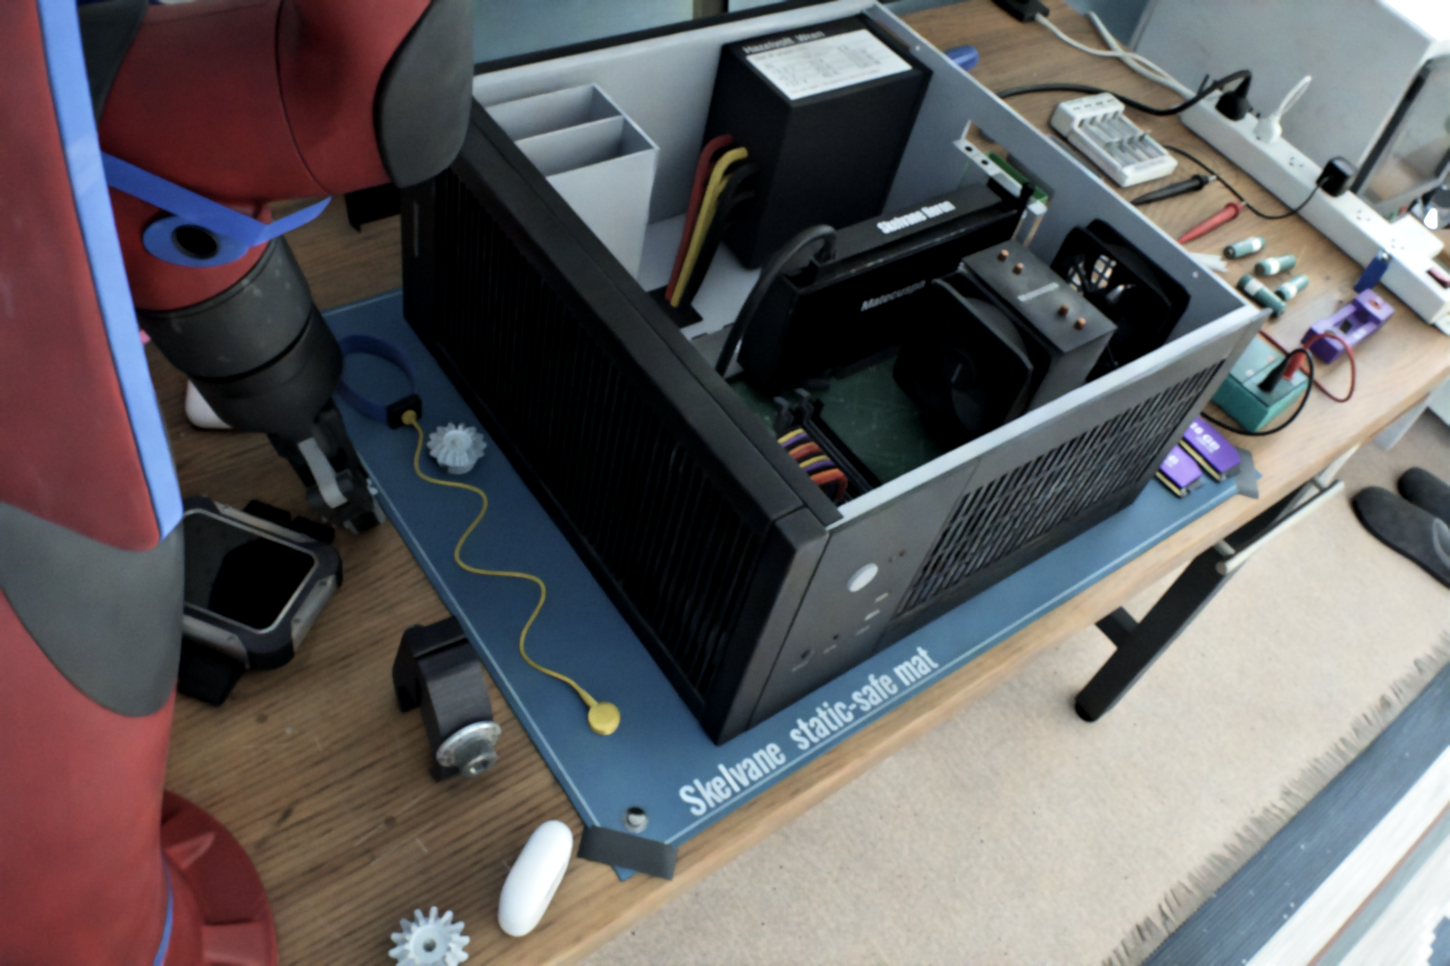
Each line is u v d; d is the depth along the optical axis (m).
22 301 0.188
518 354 0.726
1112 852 1.615
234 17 0.442
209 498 0.689
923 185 0.928
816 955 1.450
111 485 0.224
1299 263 1.137
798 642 0.631
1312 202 1.176
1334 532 2.105
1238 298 0.741
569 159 0.765
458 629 0.600
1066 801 1.652
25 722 0.330
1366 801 1.737
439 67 0.430
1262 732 1.791
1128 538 0.854
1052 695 1.763
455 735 0.587
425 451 0.785
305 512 0.739
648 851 0.638
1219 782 1.719
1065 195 0.821
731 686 0.638
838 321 0.793
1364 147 1.297
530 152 0.740
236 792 0.619
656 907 0.649
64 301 0.188
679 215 0.960
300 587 0.659
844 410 0.839
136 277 0.506
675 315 0.878
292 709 0.655
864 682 0.732
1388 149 1.289
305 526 0.716
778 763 0.686
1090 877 1.585
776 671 0.645
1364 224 1.148
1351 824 1.706
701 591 0.683
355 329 0.844
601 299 0.616
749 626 0.596
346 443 0.665
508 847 0.628
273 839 0.607
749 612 0.591
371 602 0.707
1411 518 2.075
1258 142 1.208
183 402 0.776
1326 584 2.018
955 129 0.881
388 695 0.670
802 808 0.697
